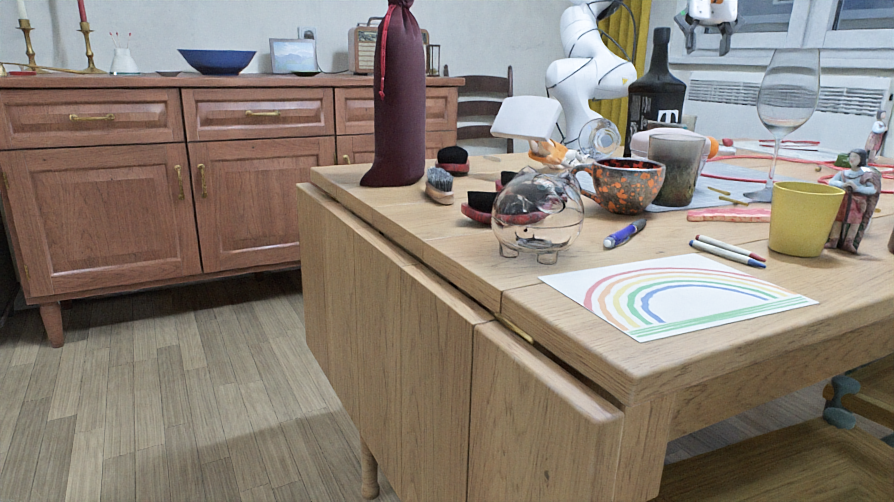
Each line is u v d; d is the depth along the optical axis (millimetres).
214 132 1906
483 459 551
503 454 514
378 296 759
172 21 2165
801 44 2240
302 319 2171
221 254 2035
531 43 2920
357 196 884
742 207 865
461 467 598
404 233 728
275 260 2133
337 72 2447
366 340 832
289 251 2148
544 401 445
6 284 2008
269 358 1889
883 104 1894
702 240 688
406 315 679
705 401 539
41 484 1322
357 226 831
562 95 1596
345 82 2047
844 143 2009
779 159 1298
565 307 503
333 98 2075
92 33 2061
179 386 1720
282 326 2112
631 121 1172
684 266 607
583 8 1706
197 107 1867
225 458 1419
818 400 1717
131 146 1805
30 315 2158
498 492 532
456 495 619
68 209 1776
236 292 2403
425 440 678
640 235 716
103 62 2102
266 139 1991
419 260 766
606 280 564
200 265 2011
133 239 1887
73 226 1796
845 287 562
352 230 821
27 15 1962
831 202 617
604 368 422
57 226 1776
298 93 1996
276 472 1375
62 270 1823
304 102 2021
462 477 599
